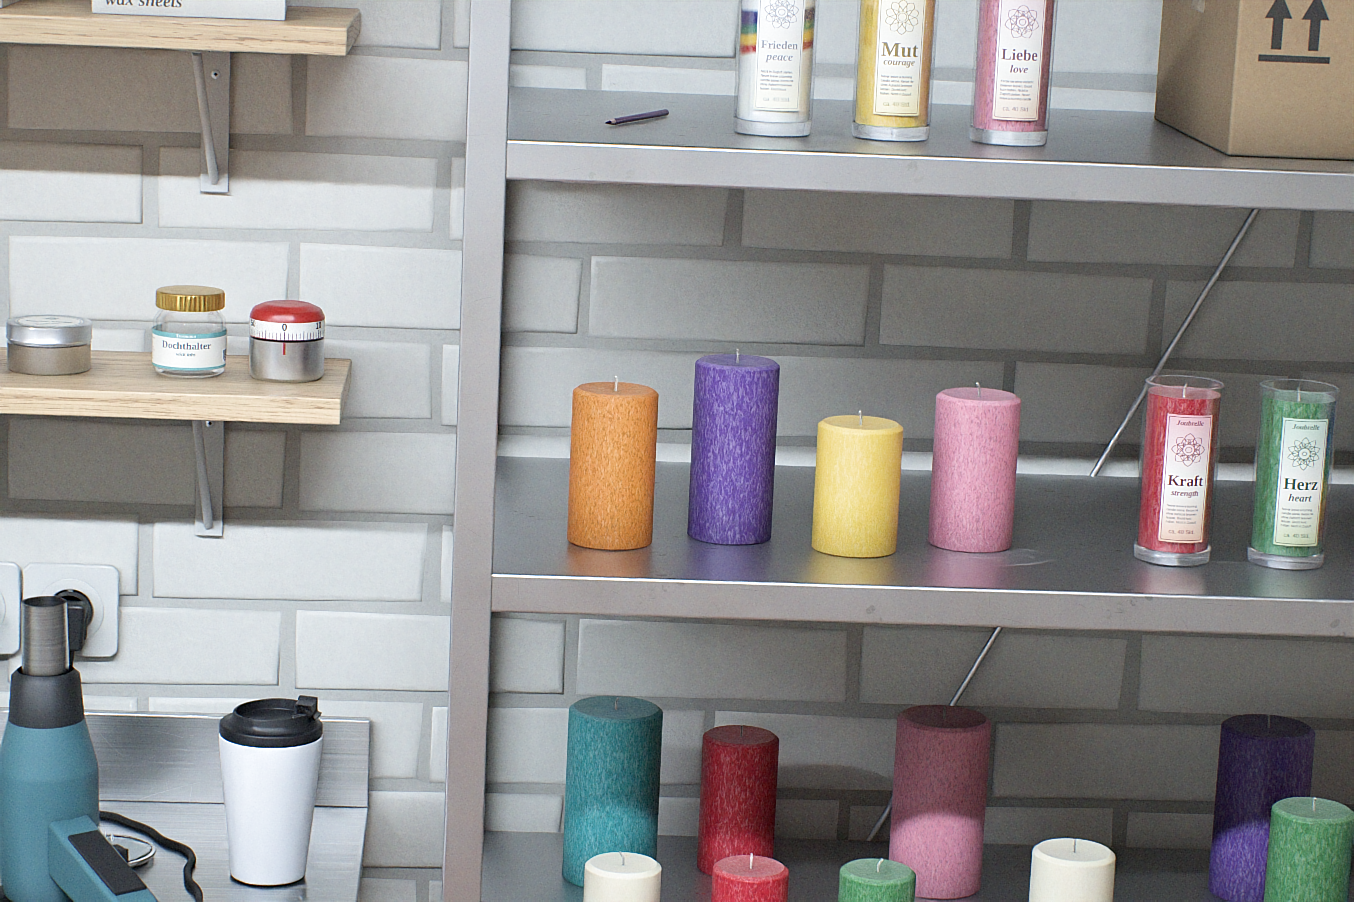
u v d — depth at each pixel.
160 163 2.737
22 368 2.631
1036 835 2.899
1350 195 2.346
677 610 2.381
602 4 2.729
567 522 2.546
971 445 2.487
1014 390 2.817
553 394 2.794
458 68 2.734
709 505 2.490
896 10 2.389
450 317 2.775
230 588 2.812
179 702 2.830
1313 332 2.821
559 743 2.858
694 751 2.866
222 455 2.781
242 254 2.755
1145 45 2.763
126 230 2.748
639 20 2.733
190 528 2.799
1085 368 2.815
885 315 2.796
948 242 2.787
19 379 2.608
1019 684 2.870
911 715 2.742
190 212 2.746
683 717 2.859
